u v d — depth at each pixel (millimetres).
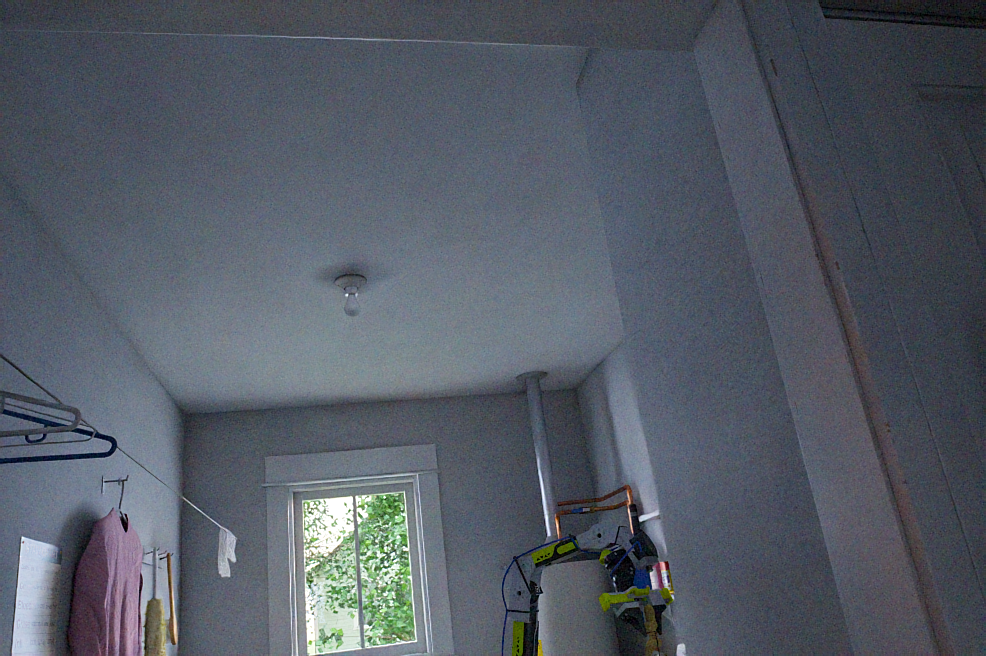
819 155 918
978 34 1099
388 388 4028
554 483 3919
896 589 777
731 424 1174
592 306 3249
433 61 1686
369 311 3000
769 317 999
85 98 1653
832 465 874
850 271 859
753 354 1103
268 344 3205
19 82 1579
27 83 1585
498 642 3884
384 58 1657
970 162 1003
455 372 3904
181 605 3673
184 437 3978
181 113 1743
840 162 920
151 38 1514
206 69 1618
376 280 2736
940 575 737
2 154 1795
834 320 859
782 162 944
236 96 1712
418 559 4043
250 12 990
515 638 1748
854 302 843
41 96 1628
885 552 792
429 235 2461
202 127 1801
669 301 1372
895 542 777
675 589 1399
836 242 871
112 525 2390
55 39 1481
